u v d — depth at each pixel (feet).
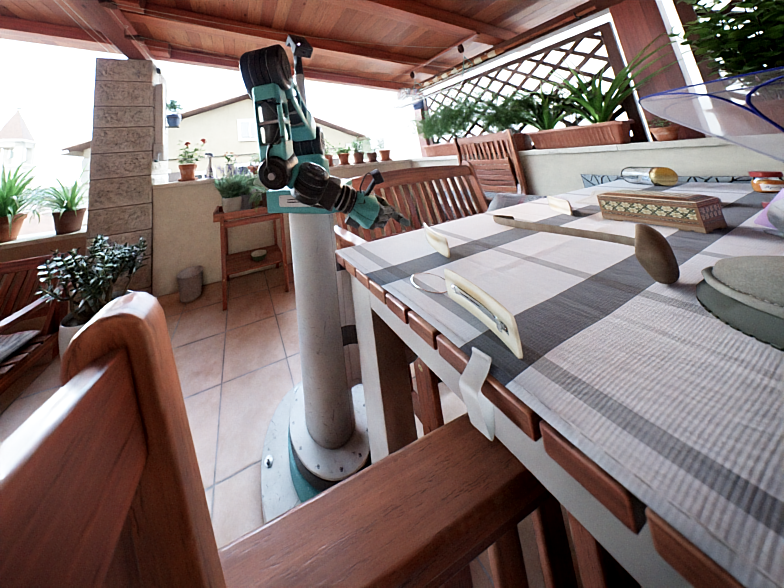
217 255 6.054
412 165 8.811
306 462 1.869
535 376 0.584
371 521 0.639
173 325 4.357
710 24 3.360
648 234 0.895
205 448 2.363
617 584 0.766
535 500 0.749
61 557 0.256
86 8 4.248
